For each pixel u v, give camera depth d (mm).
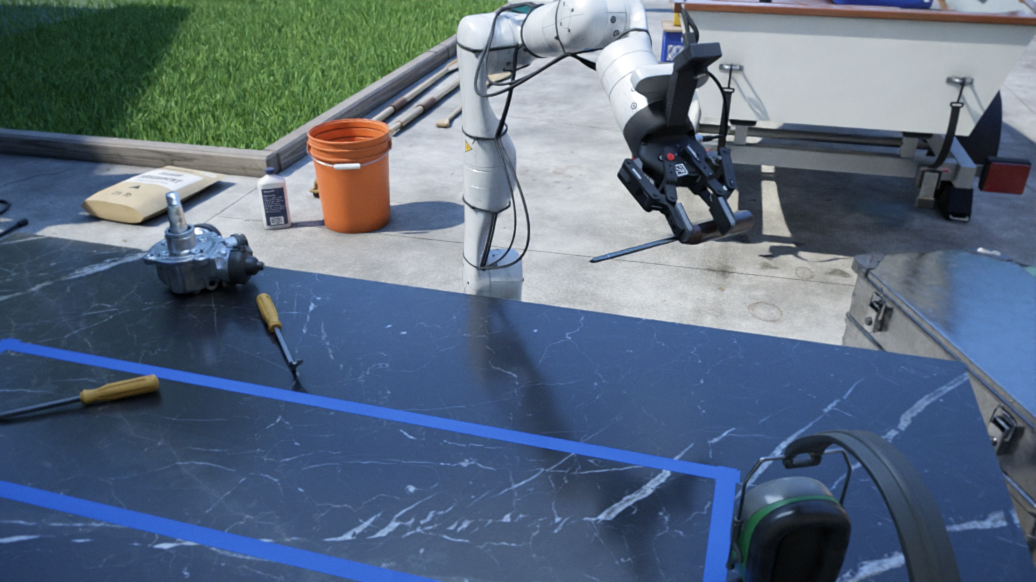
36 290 1183
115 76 5298
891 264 2102
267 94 4796
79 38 6302
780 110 2587
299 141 3881
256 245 3045
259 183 3082
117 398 938
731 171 905
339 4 7852
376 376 986
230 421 908
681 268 2870
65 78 5221
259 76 5354
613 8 975
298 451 862
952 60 2372
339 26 6695
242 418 913
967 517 774
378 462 847
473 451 862
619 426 899
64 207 3380
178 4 8035
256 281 1206
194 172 3550
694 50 813
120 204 3181
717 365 1006
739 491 807
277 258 2947
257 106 4594
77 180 3661
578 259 2935
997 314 1872
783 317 2565
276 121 4297
